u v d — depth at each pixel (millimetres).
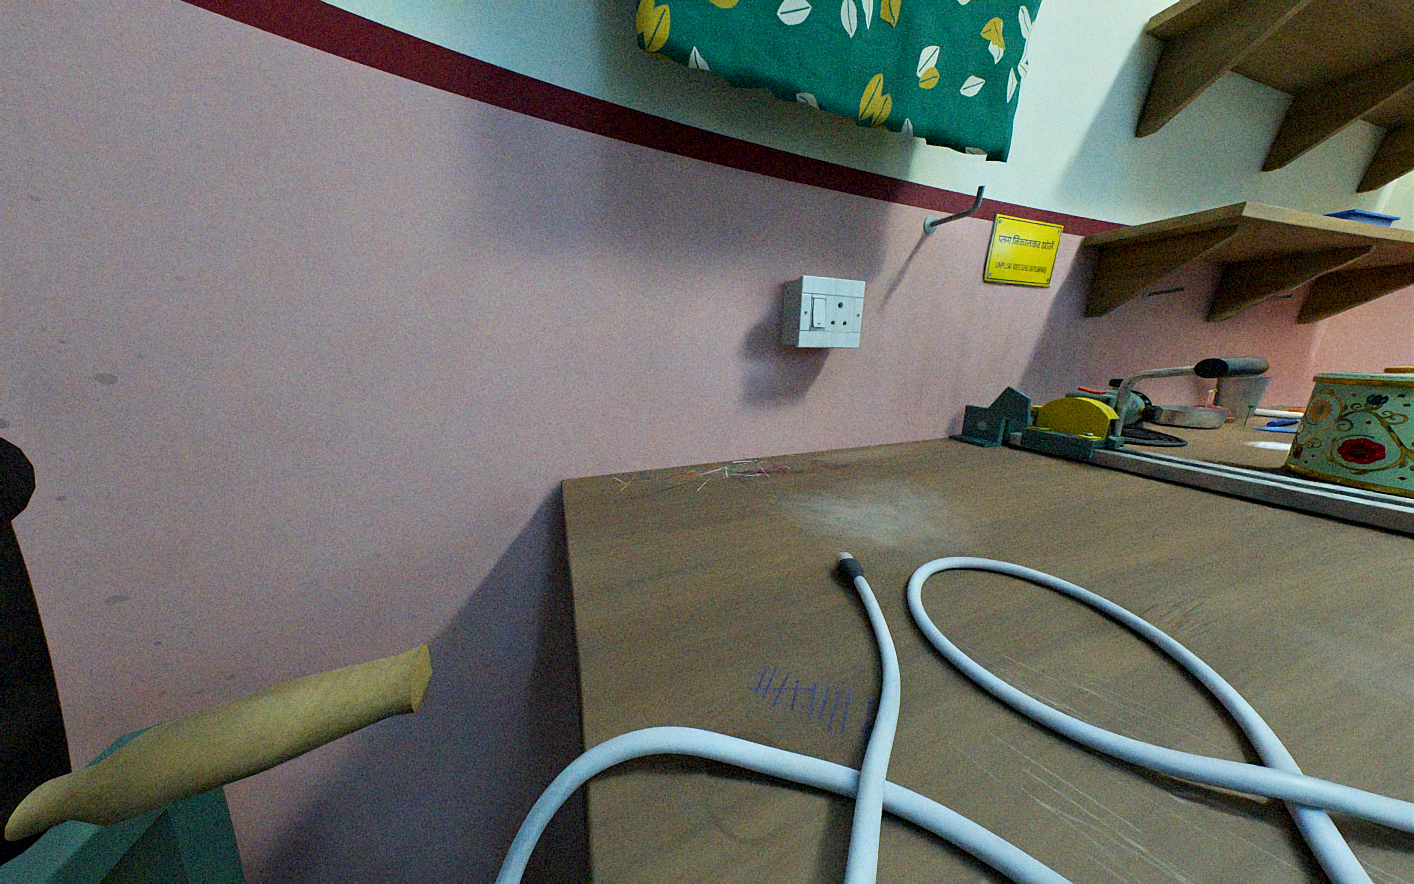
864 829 129
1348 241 811
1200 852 150
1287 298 1132
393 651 426
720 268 489
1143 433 782
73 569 336
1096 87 694
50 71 295
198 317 330
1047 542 348
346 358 365
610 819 143
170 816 266
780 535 339
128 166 309
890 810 146
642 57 414
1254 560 343
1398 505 435
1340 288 1130
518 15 371
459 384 401
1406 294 1176
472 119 369
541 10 377
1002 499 439
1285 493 453
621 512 374
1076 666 218
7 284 302
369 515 394
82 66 298
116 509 336
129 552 344
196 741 168
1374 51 813
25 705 159
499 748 493
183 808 272
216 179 322
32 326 308
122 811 163
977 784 160
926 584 279
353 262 355
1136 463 542
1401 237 828
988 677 197
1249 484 470
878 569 294
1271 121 913
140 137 308
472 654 458
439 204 370
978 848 137
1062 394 847
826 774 151
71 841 227
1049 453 627
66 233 306
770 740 169
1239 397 1003
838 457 574
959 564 297
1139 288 750
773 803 149
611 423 470
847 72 410
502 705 484
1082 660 223
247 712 175
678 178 449
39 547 329
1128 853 146
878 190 562
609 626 229
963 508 411
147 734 171
